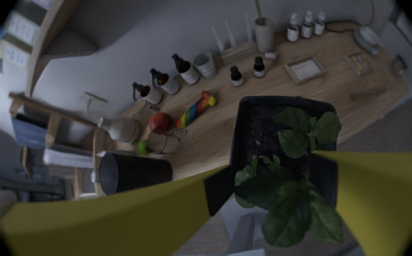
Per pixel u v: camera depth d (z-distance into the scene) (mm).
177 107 449
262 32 287
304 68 301
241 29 357
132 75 424
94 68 319
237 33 372
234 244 541
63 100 350
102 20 195
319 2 212
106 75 370
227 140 356
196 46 395
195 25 317
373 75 188
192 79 416
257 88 355
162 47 361
